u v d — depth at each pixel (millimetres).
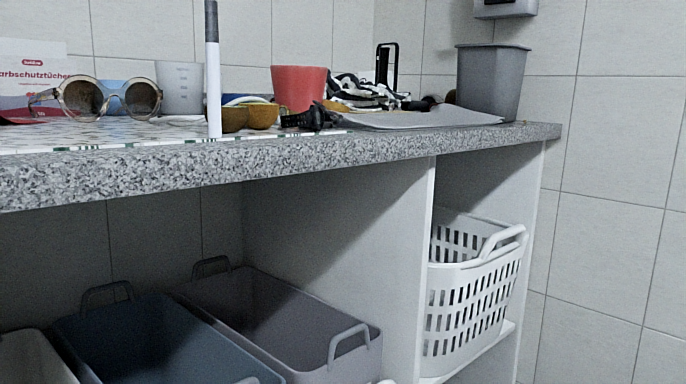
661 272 943
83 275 921
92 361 872
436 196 1257
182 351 895
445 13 1197
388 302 845
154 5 923
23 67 714
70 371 674
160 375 971
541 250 1108
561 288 1088
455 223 1200
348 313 874
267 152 479
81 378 706
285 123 606
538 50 1049
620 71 944
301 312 970
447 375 940
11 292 839
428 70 1255
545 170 1075
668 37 881
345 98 948
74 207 887
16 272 839
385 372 875
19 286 846
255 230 1112
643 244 958
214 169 440
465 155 1179
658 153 918
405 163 775
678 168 899
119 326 896
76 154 387
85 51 853
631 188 959
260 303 1073
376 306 867
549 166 1068
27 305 861
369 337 768
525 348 1171
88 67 861
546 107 1054
